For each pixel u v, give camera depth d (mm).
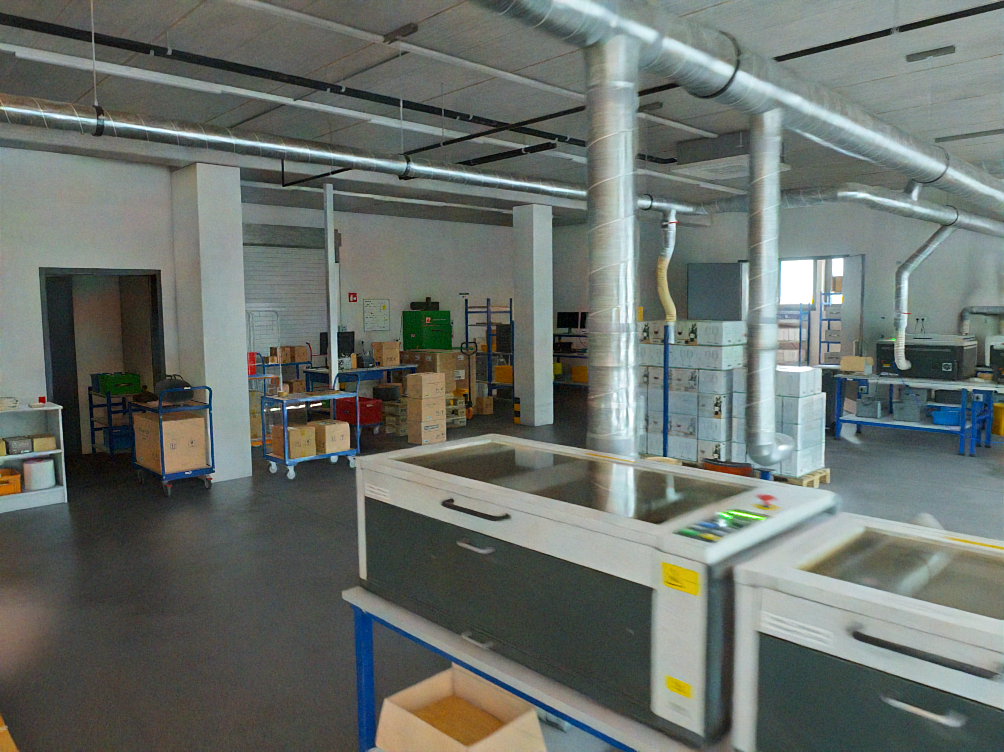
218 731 3086
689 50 2778
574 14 2346
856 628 1252
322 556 5276
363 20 4516
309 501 6775
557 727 2572
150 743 2997
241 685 3468
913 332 11511
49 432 7028
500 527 1910
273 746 2979
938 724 1189
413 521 2184
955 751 1173
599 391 2659
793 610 1359
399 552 2248
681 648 1532
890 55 5211
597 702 1735
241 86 5832
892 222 11618
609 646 1673
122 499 6883
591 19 2399
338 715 3209
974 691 1148
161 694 3384
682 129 7460
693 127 7347
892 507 6354
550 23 2344
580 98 6194
